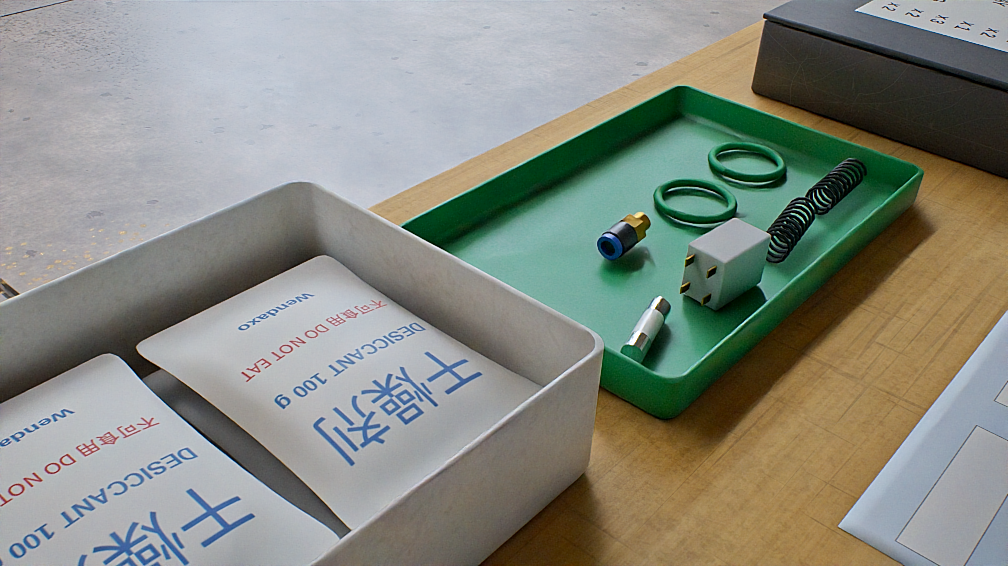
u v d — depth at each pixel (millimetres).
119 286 362
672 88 600
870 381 410
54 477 287
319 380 329
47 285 340
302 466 307
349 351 340
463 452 281
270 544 281
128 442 302
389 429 316
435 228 474
